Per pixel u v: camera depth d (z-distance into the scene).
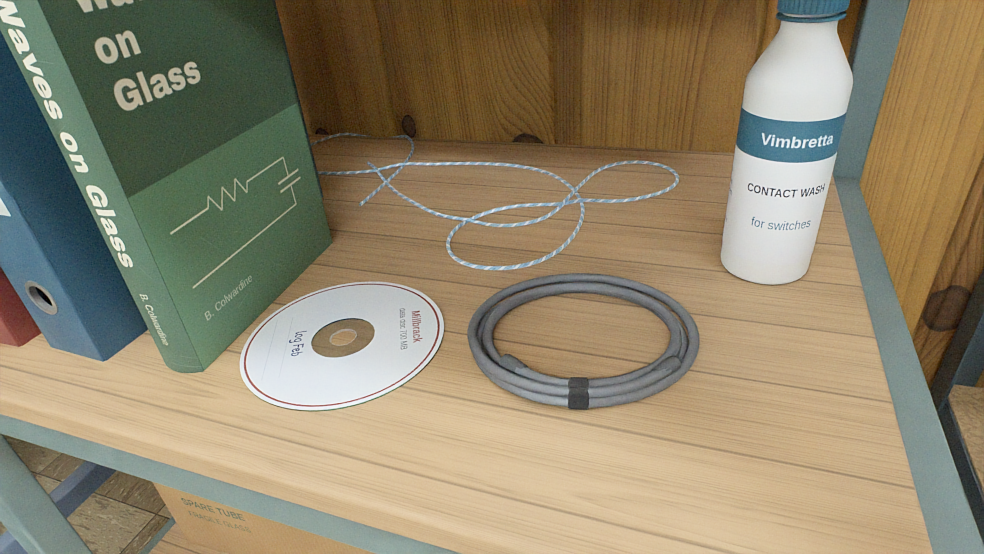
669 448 0.265
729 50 0.557
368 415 0.300
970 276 0.591
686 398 0.290
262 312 0.386
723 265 0.385
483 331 0.334
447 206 0.494
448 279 0.400
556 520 0.240
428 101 0.695
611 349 0.326
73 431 0.326
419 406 0.302
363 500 0.257
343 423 0.297
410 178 0.552
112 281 0.354
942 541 0.237
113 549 0.736
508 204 0.487
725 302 0.351
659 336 0.331
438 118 0.703
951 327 0.624
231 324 0.359
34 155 0.305
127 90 0.276
